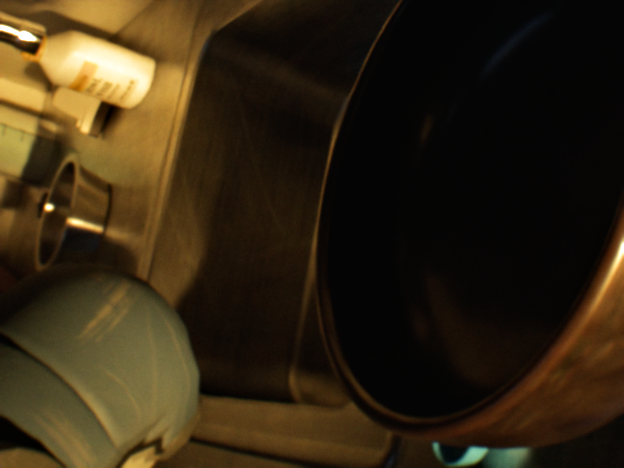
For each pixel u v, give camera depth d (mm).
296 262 1091
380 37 344
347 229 337
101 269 79
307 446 635
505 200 330
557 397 226
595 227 290
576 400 228
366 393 278
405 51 346
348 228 338
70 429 66
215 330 1030
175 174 1064
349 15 992
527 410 228
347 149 345
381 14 974
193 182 1070
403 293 331
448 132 352
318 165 1138
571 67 321
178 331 79
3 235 1738
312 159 1137
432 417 247
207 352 1019
